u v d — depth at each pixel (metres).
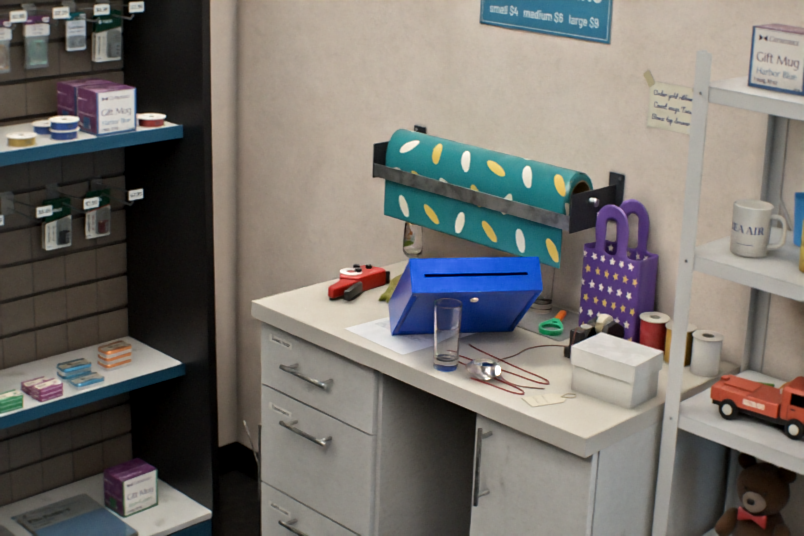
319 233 3.968
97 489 3.937
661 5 2.967
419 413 3.165
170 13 3.585
